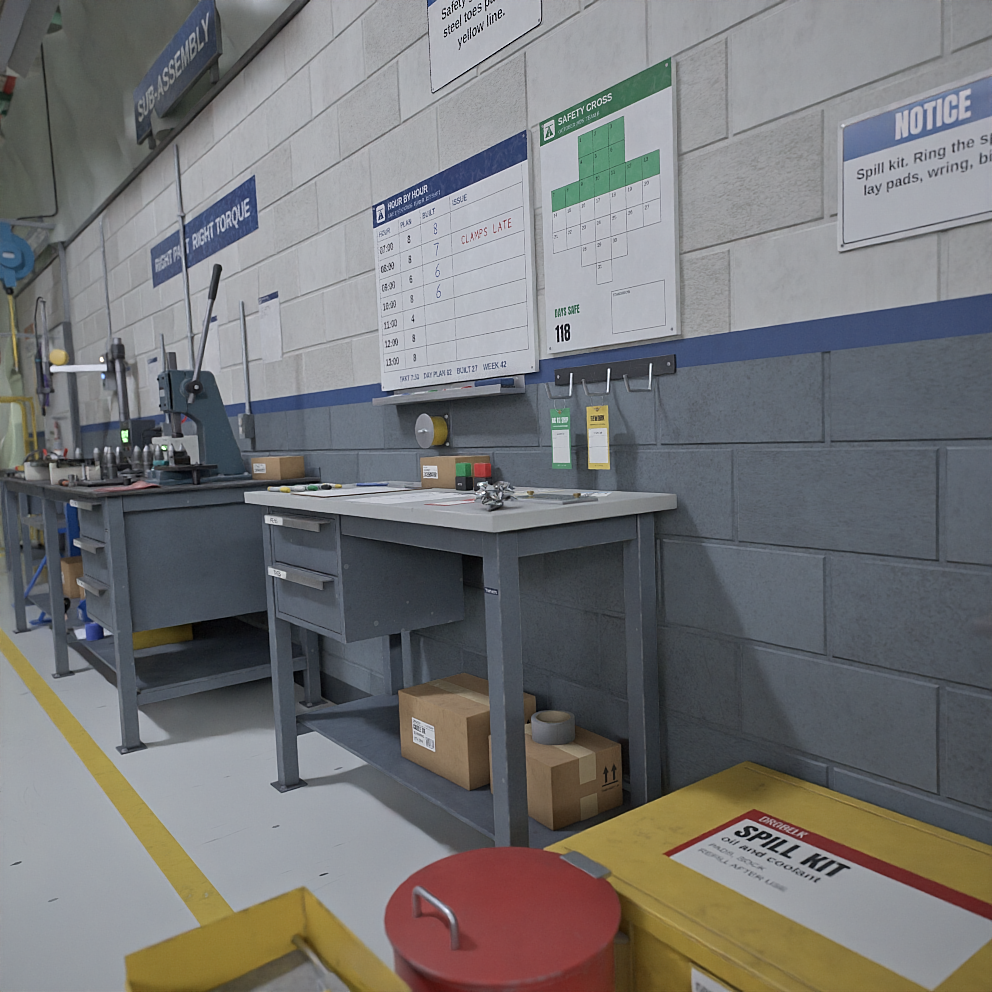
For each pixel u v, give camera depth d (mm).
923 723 1435
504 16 2152
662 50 1760
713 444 1741
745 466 1678
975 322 1316
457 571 2325
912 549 1424
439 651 2661
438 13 2378
